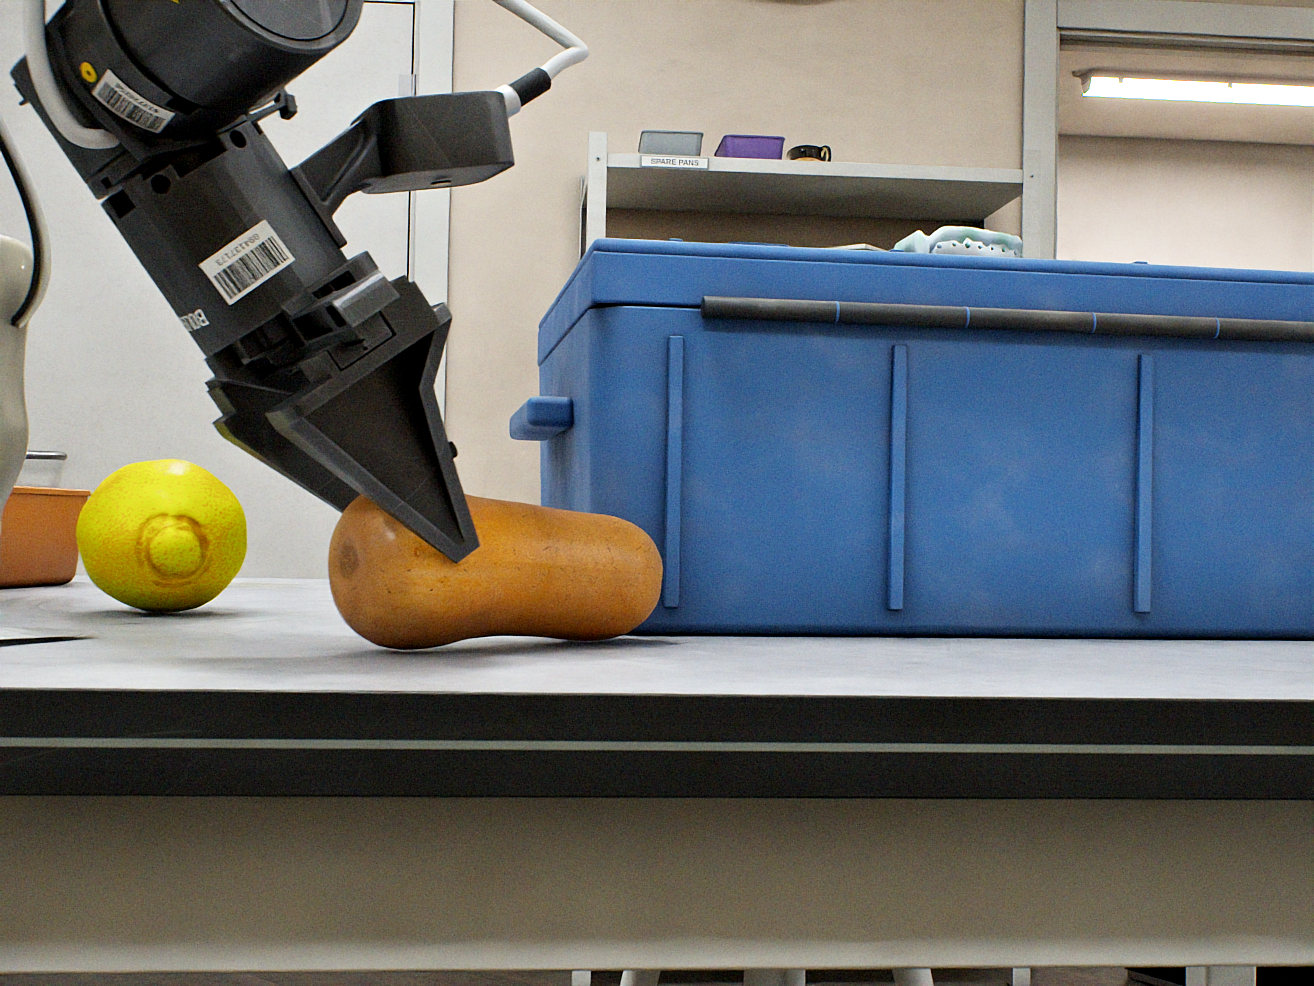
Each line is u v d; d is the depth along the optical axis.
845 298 0.650
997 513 0.661
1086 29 3.542
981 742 0.427
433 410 0.493
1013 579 0.663
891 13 3.506
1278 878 0.483
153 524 0.689
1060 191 7.044
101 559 0.696
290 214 0.498
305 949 0.456
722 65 3.469
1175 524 0.674
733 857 0.468
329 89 3.390
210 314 0.495
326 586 1.061
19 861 0.450
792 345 0.647
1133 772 0.431
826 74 3.490
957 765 0.426
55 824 0.451
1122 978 3.152
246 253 0.488
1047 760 0.429
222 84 0.452
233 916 0.455
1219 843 0.482
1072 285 0.667
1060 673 0.504
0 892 0.449
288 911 0.456
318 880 0.457
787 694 0.423
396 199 3.397
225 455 3.352
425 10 3.399
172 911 0.453
